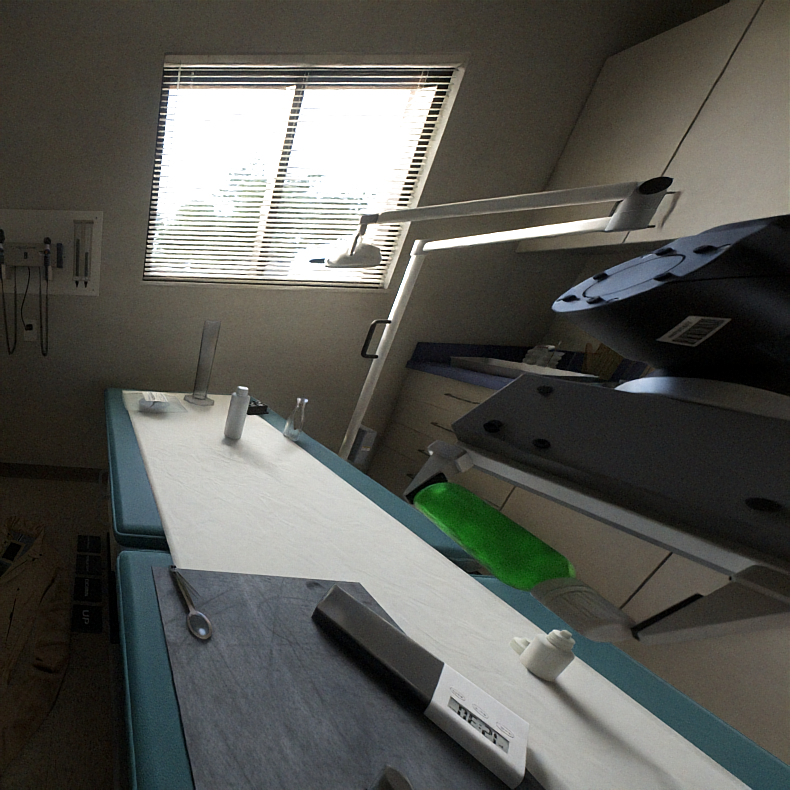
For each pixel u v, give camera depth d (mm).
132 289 1404
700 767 273
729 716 701
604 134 1047
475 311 1346
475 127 1136
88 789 680
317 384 1500
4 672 874
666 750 283
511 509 1077
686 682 752
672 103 924
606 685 330
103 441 1681
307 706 303
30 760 719
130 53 1126
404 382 1470
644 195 572
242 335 1443
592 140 1072
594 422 169
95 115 1194
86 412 1628
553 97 1095
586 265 1256
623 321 167
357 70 1114
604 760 276
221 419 996
